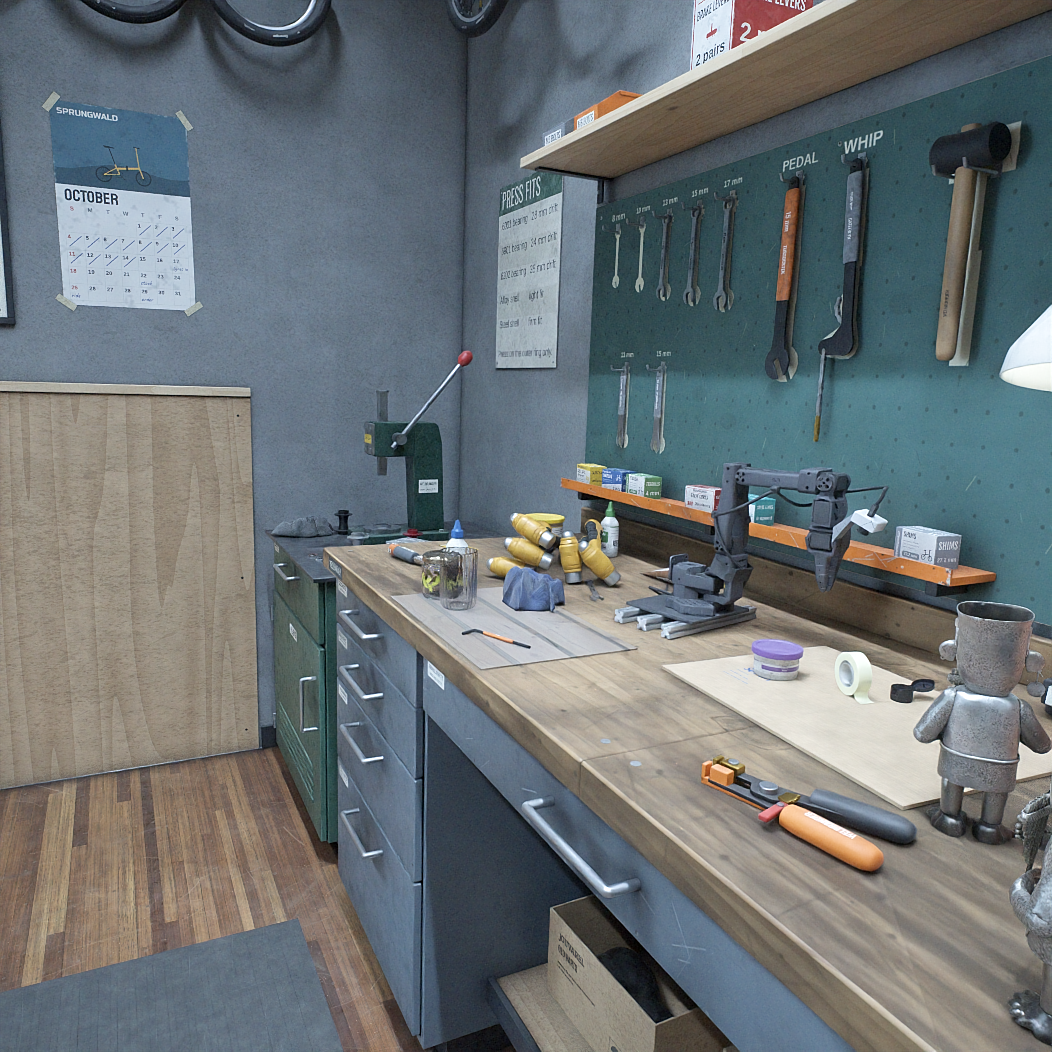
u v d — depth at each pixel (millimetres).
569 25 2216
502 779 1105
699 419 1765
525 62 2452
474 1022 1573
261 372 2706
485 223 2762
